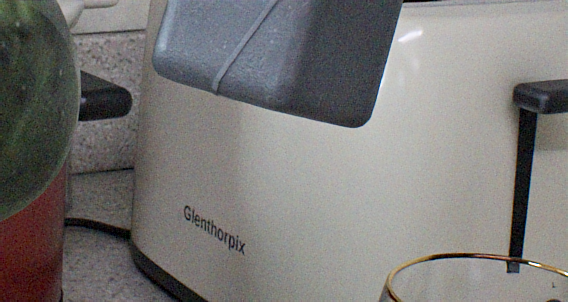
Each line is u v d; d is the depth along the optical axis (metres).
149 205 0.730
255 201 0.633
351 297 0.583
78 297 0.713
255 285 0.635
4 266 0.552
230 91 0.168
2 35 0.200
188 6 0.174
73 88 0.214
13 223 0.553
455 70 0.567
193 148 0.684
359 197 0.576
